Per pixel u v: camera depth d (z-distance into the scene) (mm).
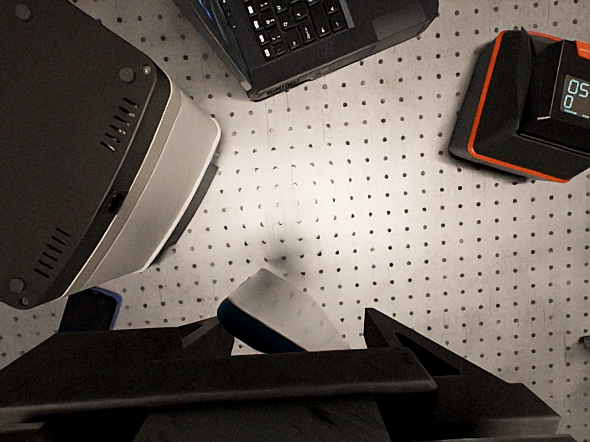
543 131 180
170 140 161
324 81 245
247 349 271
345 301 268
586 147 184
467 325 273
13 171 134
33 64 130
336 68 239
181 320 266
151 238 207
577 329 276
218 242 259
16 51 129
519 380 280
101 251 158
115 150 145
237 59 194
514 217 265
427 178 257
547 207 262
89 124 131
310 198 256
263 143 250
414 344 72
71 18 128
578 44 177
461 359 64
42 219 135
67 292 155
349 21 219
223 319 67
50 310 262
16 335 264
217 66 242
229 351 85
